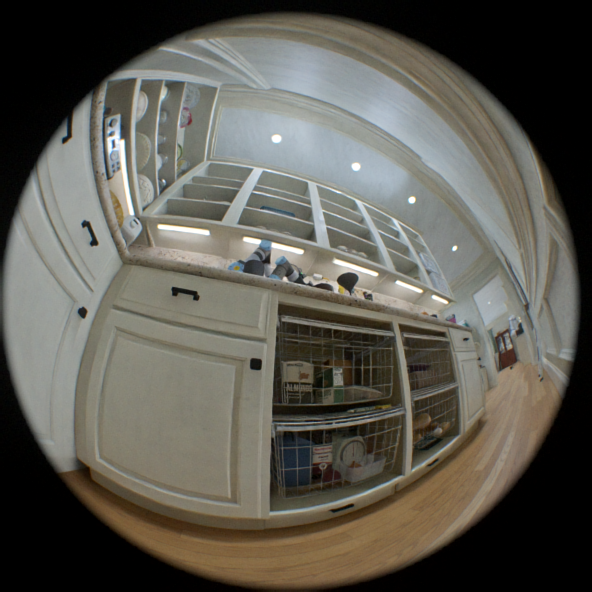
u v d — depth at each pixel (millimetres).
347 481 458
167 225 926
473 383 739
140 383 340
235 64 240
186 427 332
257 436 377
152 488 181
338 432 650
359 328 682
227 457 322
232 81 603
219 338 487
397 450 487
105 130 182
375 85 246
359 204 1850
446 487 232
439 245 2731
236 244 1120
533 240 189
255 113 1274
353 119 1200
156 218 848
